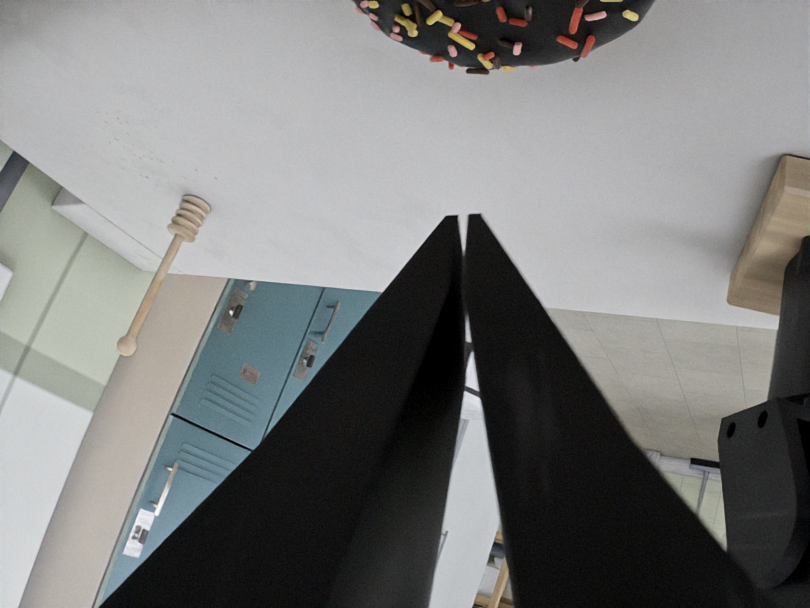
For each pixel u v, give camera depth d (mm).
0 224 498
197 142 332
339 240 391
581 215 277
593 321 2601
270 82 261
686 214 248
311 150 303
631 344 2682
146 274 630
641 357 2774
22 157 461
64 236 551
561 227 292
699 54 174
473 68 175
